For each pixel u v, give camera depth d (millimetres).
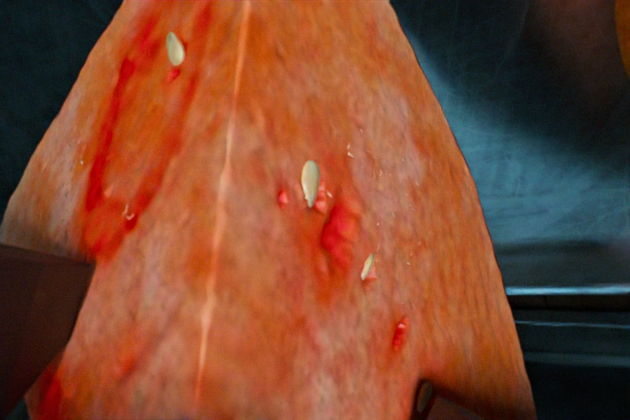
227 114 72
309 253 80
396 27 111
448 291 110
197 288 66
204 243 68
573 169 167
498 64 155
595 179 166
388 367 91
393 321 93
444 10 151
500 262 193
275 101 78
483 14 148
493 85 159
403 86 109
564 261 183
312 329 78
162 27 97
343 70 94
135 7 108
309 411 75
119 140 95
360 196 92
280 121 79
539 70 152
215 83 77
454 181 121
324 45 91
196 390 61
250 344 68
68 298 78
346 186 89
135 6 108
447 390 103
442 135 119
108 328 77
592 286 175
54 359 86
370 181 95
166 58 92
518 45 150
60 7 194
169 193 77
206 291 64
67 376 81
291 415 72
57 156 115
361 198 92
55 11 196
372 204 94
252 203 72
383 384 89
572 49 146
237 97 72
